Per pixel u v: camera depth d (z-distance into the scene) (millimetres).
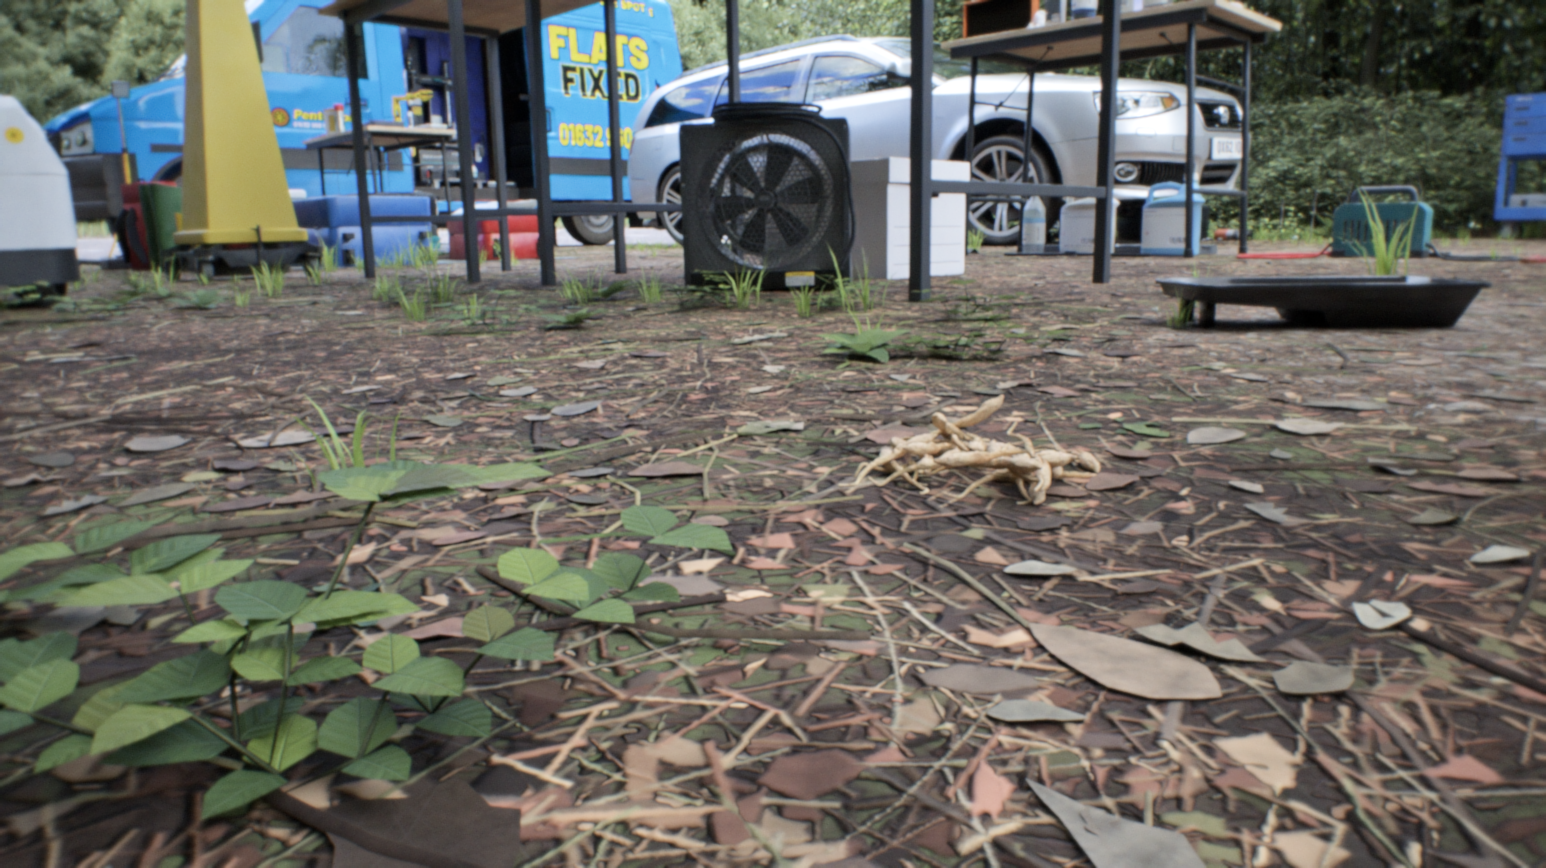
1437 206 6802
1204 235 7070
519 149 10044
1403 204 2969
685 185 1751
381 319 1311
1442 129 7203
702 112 46455
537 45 2077
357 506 395
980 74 11765
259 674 193
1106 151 1816
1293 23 9739
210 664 200
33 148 1723
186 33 2924
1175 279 1114
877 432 517
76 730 185
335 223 3979
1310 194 7319
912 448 428
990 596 286
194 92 2900
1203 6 3083
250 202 2958
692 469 447
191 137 2939
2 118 1686
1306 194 7338
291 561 328
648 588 238
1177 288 1059
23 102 28766
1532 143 6112
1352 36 8739
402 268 3684
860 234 2188
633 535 348
